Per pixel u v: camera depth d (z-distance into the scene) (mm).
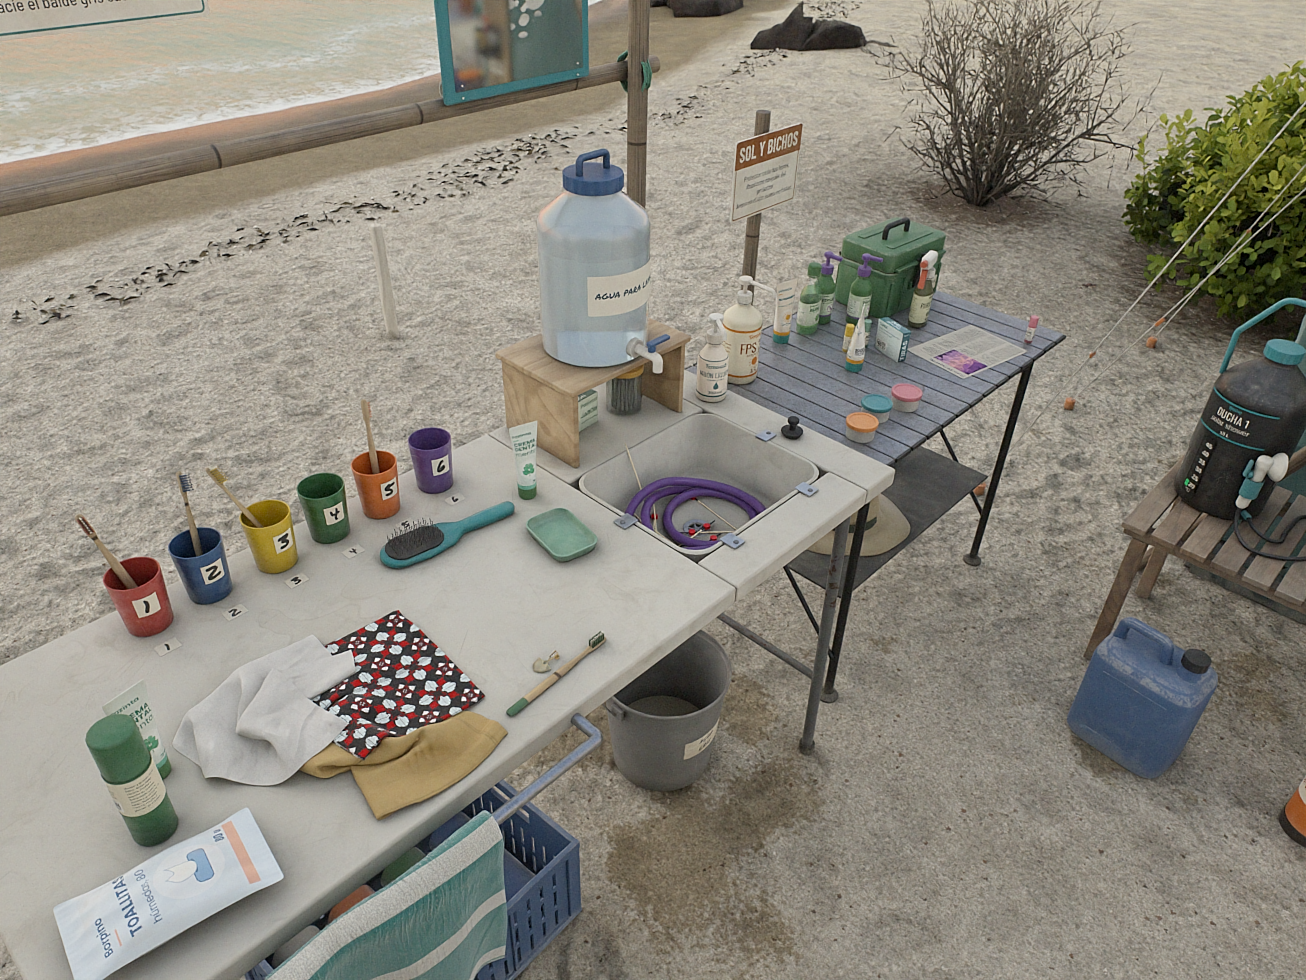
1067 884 1933
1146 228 4529
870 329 2232
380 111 1408
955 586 2662
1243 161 3640
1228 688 2378
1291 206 3600
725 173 5539
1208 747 2226
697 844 1986
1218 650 2485
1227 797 2114
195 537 1365
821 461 1719
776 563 1506
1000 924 1860
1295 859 1992
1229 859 1989
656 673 2192
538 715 1230
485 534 1526
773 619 2536
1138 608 2608
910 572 2706
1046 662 2434
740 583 1448
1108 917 1878
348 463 3070
